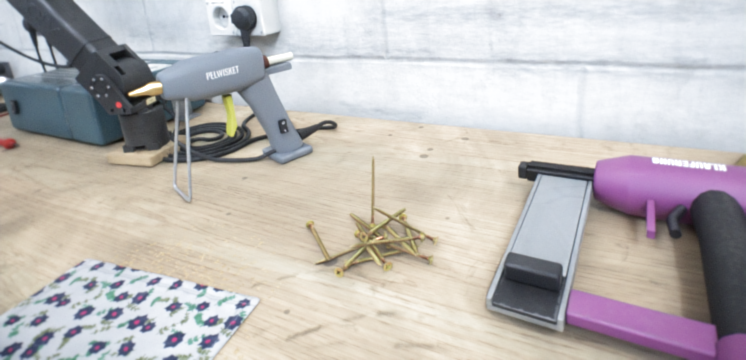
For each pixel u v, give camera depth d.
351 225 0.439
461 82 0.678
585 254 0.368
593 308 0.284
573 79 0.602
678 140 0.564
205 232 0.447
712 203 0.348
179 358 0.296
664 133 0.569
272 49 0.831
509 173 0.517
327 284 0.359
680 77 0.544
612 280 0.336
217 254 0.409
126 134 0.626
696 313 0.300
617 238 0.385
